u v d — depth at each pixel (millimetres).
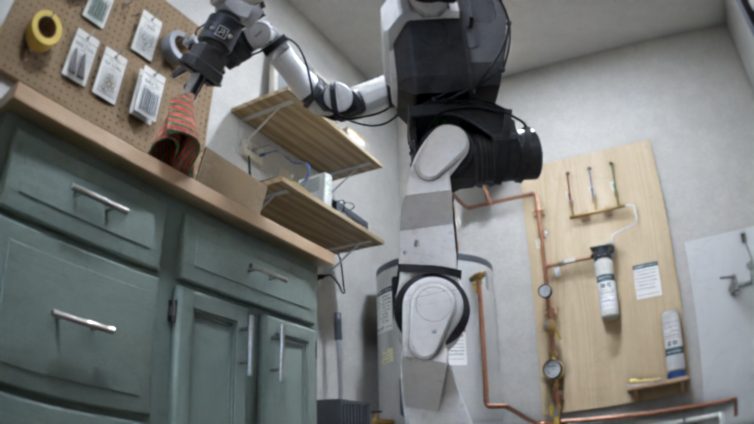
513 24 2947
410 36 1269
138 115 1700
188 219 1177
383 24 1307
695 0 2621
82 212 927
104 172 1013
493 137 1229
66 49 1474
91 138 940
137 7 1773
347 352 2600
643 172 2769
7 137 813
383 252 3124
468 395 2341
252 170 2253
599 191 2858
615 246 2727
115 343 936
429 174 1169
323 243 2491
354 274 2802
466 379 2365
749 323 2267
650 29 2905
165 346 1066
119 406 910
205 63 1241
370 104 1536
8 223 780
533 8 2821
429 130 1236
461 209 3239
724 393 2224
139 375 967
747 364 2206
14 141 814
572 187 2939
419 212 1165
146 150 1734
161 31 1871
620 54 3053
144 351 995
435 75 1250
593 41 3048
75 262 896
